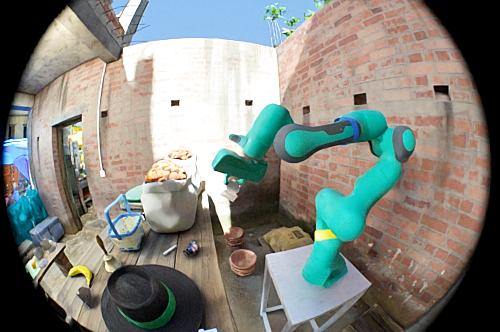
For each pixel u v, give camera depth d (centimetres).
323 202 42.2
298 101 157.0
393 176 29.7
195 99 160.7
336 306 27.6
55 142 88.9
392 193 64.5
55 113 73.2
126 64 115.4
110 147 133.0
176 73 144.7
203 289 32.4
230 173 45.4
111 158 135.8
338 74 94.1
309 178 155.0
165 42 126.6
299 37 123.0
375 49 51.6
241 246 162.8
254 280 119.8
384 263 59.5
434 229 27.9
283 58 166.4
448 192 22.2
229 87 170.9
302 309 30.5
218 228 203.1
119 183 145.0
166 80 142.6
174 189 57.2
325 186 131.7
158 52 127.9
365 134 32.6
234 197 50.1
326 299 32.1
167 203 56.3
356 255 88.1
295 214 185.6
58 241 72.3
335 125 30.1
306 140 30.4
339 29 71.1
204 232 63.8
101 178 133.1
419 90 33.6
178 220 57.8
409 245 43.8
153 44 121.3
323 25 84.4
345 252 100.7
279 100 196.6
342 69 88.1
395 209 60.8
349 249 97.0
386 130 32.1
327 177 128.2
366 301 59.8
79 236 116.7
